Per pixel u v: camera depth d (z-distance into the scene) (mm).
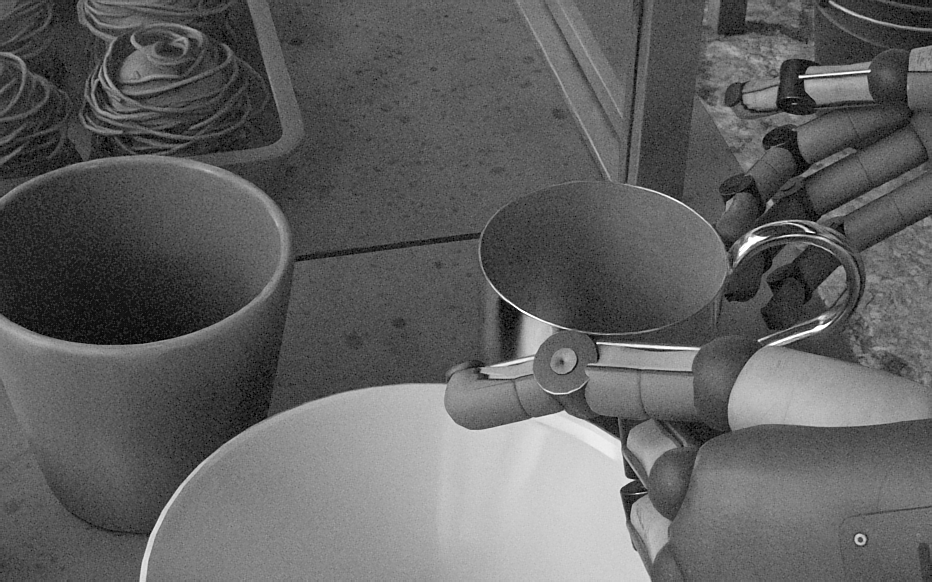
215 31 838
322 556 570
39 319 629
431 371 686
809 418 389
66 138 781
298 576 564
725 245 676
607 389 424
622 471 552
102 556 609
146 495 598
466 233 752
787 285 689
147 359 547
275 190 757
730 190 688
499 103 829
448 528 578
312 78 843
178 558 525
